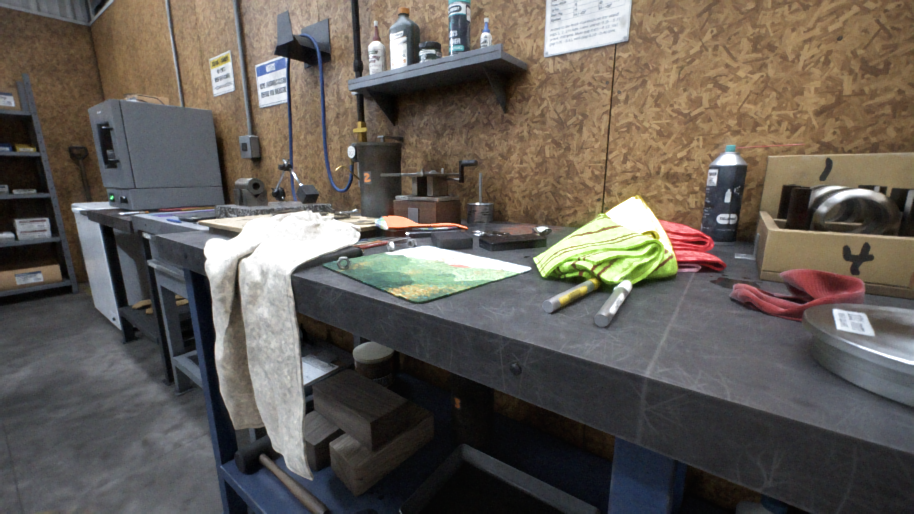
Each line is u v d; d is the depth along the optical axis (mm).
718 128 831
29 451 1447
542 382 338
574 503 917
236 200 1357
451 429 1202
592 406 313
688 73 846
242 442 1490
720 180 767
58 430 1565
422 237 905
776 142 777
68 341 2404
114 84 3403
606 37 930
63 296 3299
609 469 1066
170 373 1908
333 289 514
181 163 2131
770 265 524
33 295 3330
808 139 748
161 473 1337
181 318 2141
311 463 1067
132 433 1545
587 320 391
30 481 1305
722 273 571
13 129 3251
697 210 881
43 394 1823
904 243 445
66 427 1584
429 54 1136
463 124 1229
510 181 1162
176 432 1552
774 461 243
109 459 1404
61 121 3472
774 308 401
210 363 1034
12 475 1331
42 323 2698
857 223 587
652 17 868
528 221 1149
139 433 1545
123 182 1967
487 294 476
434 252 716
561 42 996
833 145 728
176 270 1454
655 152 912
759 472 249
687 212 894
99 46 3475
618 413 300
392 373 1448
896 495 211
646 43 884
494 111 1153
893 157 654
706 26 812
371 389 1150
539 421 1253
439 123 1287
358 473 968
